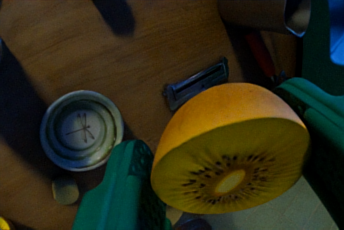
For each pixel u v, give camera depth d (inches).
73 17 6.72
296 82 2.16
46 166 8.01
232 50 12.52
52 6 6.07
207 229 9.11
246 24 10.03
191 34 10.25
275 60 16.37
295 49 18.50
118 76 8.78
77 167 8.09
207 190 2.34
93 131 8.58
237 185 2.24
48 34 6.39
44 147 6.88
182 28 9.80
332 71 14.66
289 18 9.72
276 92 2.51
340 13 17.55
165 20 9.10
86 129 8.34
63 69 7.24
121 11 7.75
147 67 9.47
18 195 7.42
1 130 6.31
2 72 5.74
